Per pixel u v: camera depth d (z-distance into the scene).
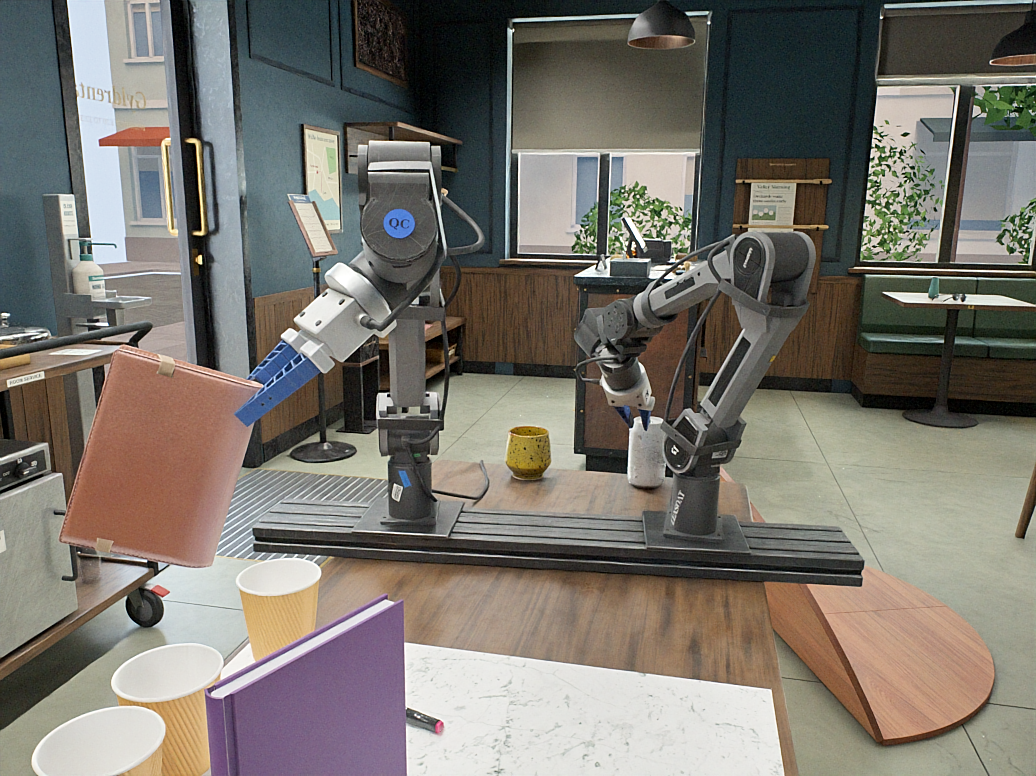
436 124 5.971
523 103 5.879
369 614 0.561
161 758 0.627
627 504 1.388
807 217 5.551
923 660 2.282
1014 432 4.773
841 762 1.883
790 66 5.392
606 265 4.212
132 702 0.669
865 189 5.588
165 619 2.499
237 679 0.482
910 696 2.111
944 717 2.024
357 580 1.093
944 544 3.137
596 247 6.066
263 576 0.923
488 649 0.925
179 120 3.560
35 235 2.564
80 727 0.640
